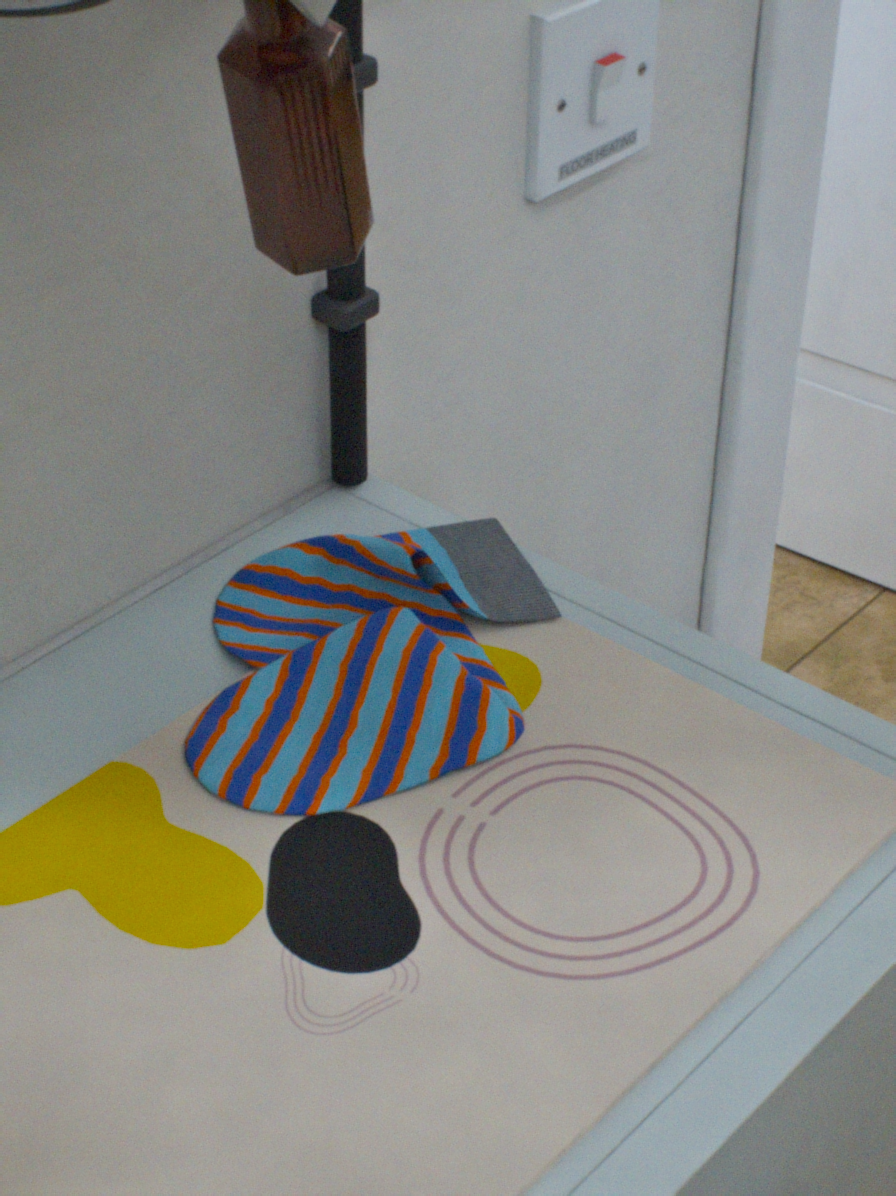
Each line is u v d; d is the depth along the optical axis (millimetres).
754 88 1046
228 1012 638
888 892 691
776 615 2220
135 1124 601
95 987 645
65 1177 585
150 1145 595
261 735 744
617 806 719
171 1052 624
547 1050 627
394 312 891
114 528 806
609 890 685
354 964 655
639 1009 641
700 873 692
